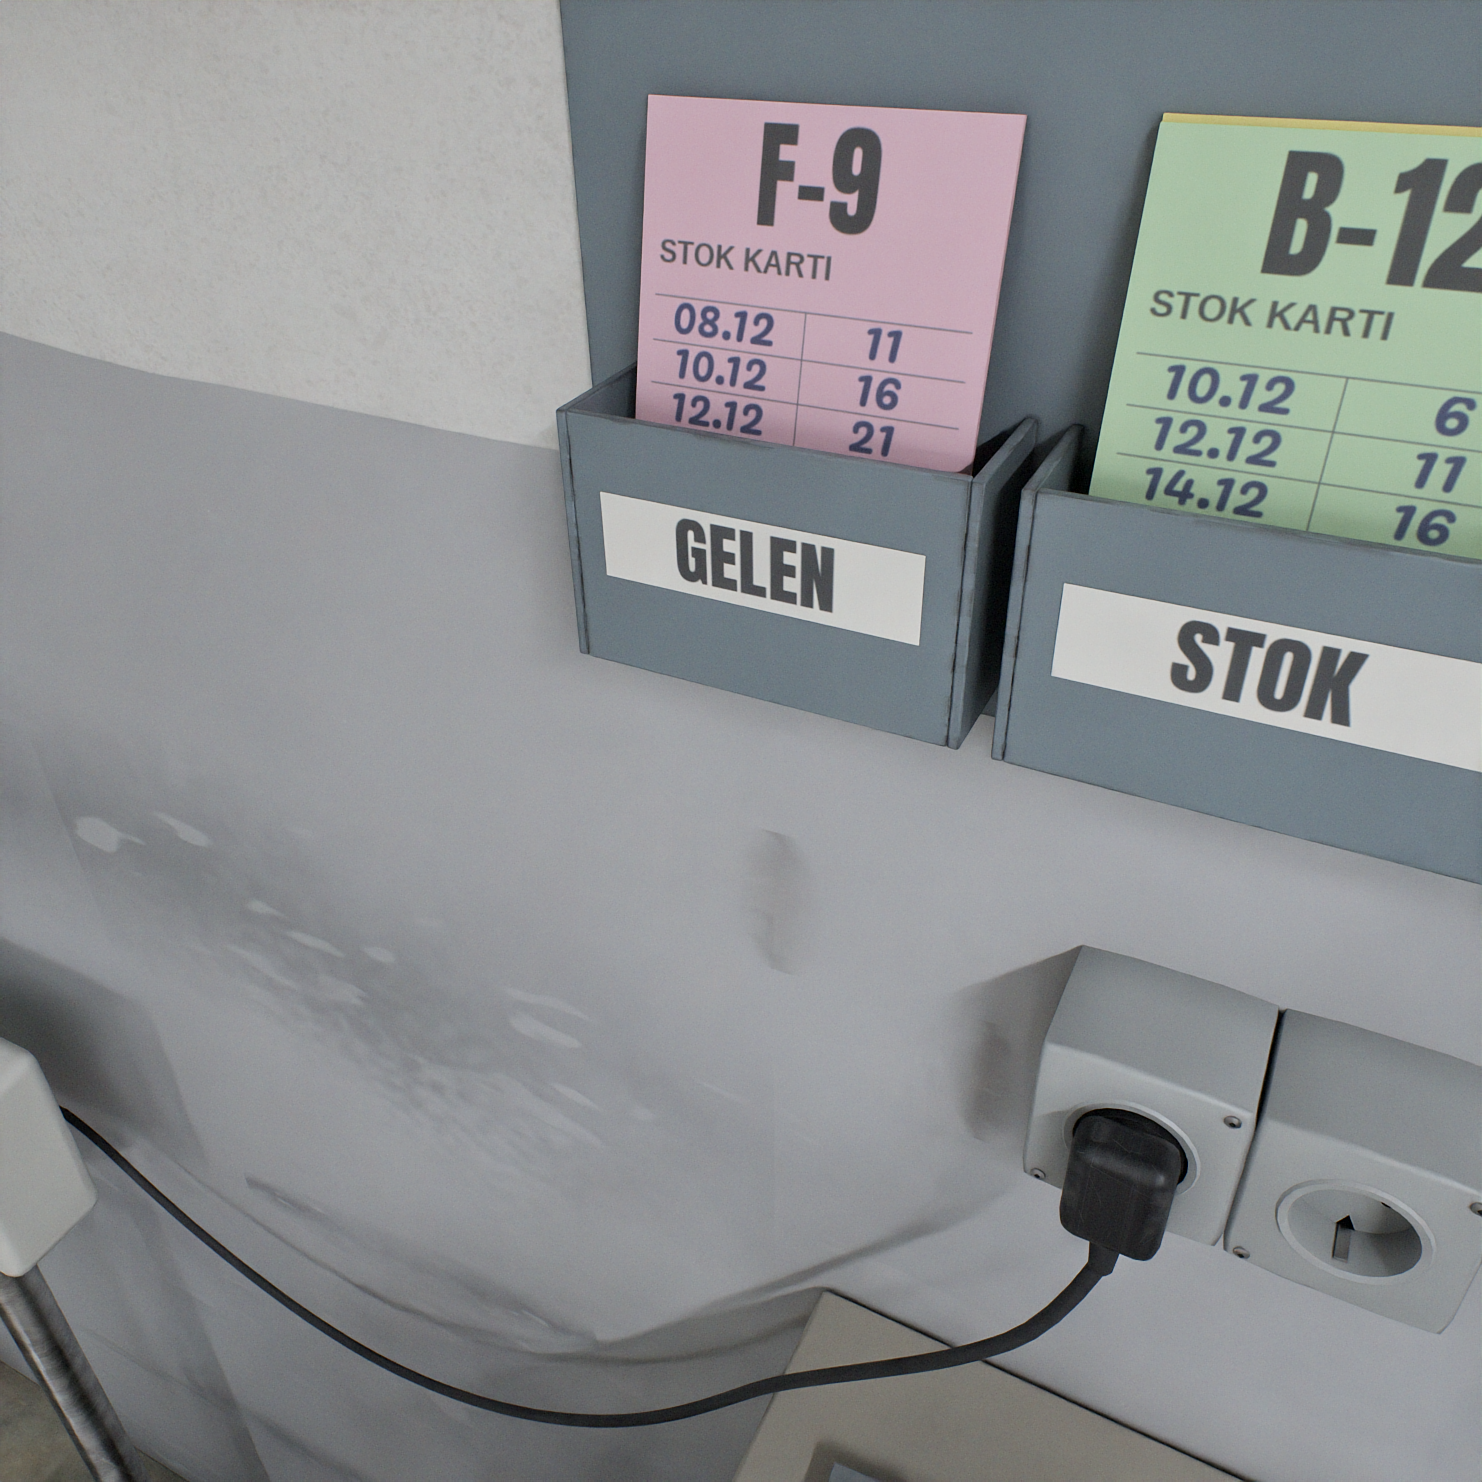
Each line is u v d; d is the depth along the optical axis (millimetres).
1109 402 359
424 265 472
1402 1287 432
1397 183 313
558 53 406
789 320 393
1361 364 329
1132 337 351
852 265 379
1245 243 331
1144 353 351
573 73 403
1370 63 309
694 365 413
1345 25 307
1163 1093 437
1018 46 342
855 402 392
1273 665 340
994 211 356
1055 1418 630
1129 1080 442
